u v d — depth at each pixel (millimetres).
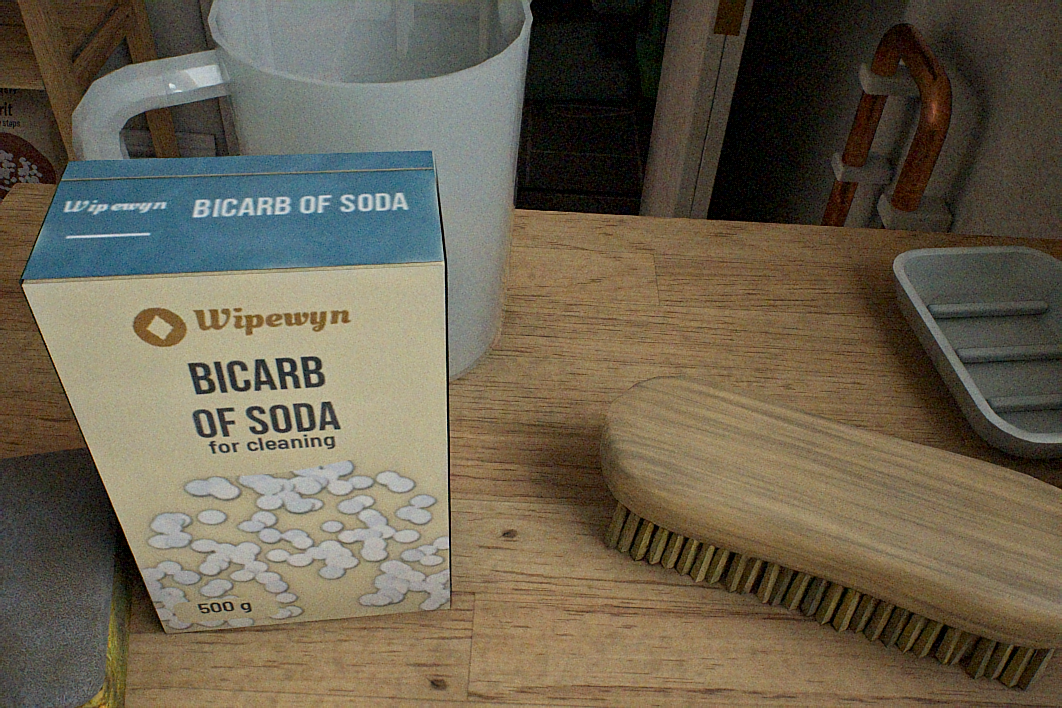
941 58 788
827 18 1096
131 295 214
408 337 234
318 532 283
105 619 282
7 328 414
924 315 416
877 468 316
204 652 308
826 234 495
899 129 869
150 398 237
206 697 297
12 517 304
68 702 264
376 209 234
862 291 461
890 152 887
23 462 320
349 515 280
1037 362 421
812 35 1151
